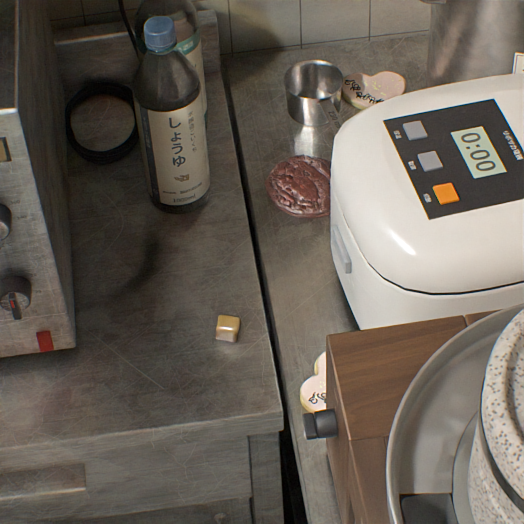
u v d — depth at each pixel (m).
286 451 2.034
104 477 1.399
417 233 1.203
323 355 1.369
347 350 1.134
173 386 1.360
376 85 1.661
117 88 1.673
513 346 0.950
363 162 1.269
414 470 1.044
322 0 1.683
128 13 1.651
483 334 1.126
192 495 1.456
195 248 1.492
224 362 1.379
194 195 1.506
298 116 1.619
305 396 1.334
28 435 1.324
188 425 1.328
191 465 1.405
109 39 1.632
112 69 1.672
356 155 1.277
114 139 1.625
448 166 1.255
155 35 1.339
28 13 1.298
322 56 1.718
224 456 1.400
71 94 1.688
